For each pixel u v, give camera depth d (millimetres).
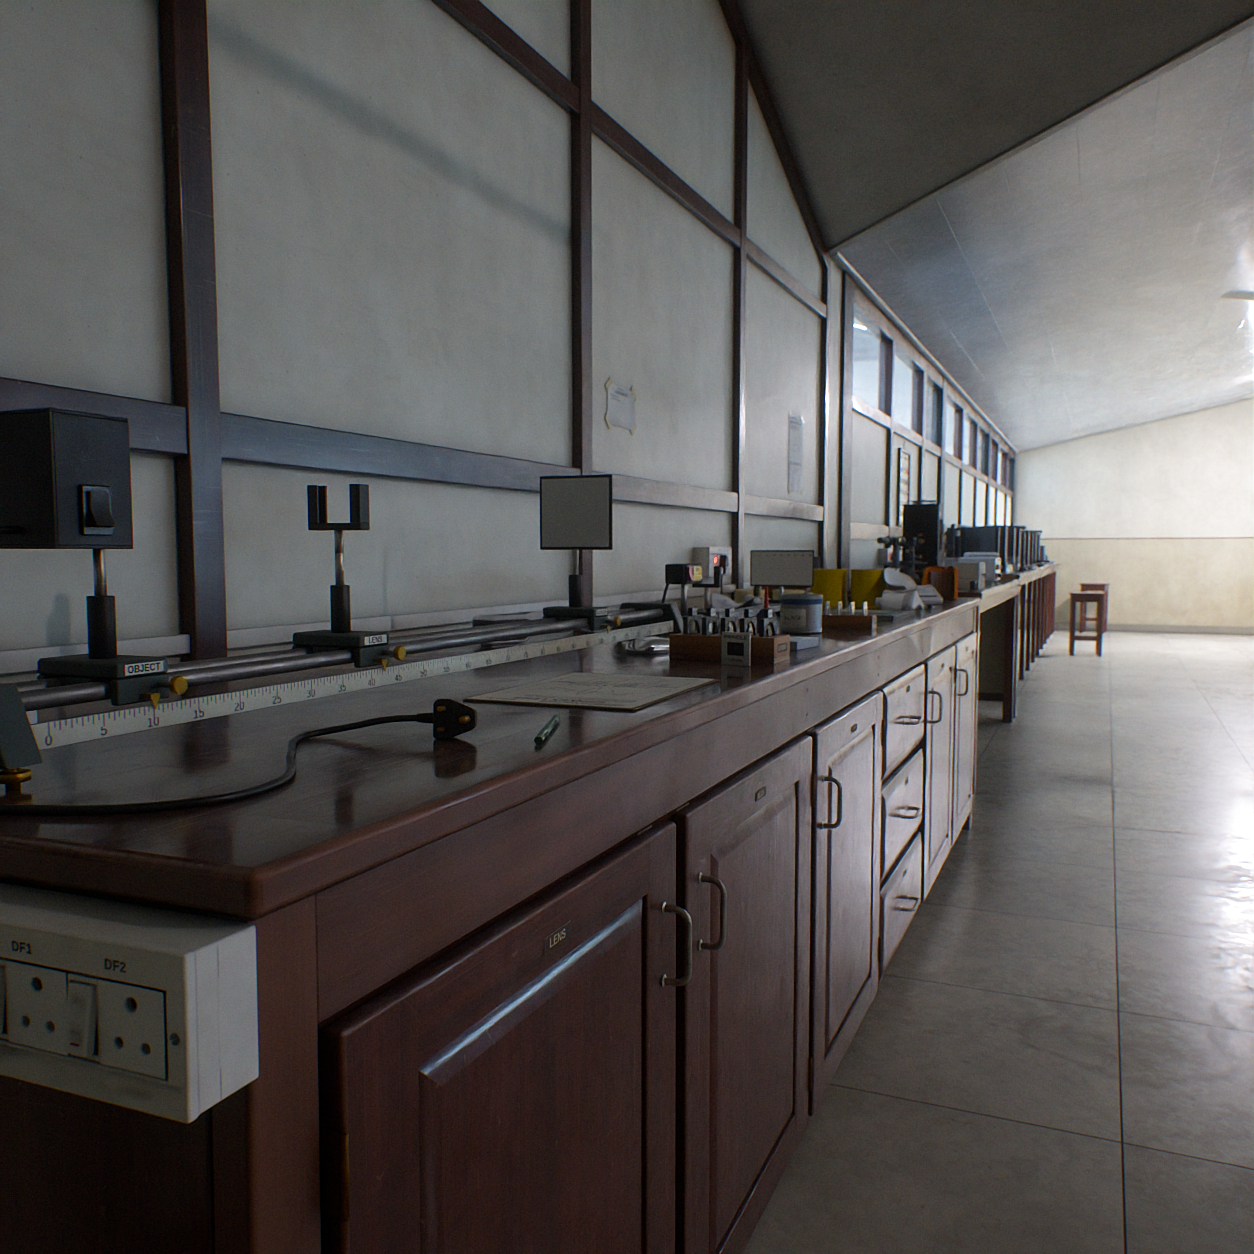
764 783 1524
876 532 5879
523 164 2317
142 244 1419
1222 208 5172
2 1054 623
